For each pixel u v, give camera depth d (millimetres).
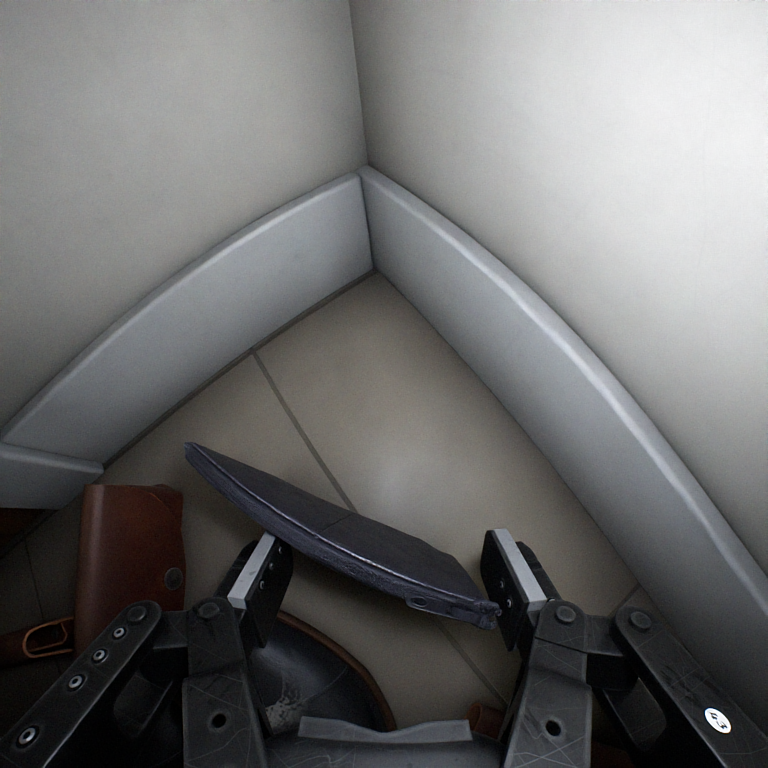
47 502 176
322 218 174
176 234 134
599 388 109
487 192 112
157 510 162
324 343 226
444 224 143
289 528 92
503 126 83
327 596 167
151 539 152
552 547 165
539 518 172
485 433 194
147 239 125
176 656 53
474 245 137
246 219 155
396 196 154
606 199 72
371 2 79
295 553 178
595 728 118
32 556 182
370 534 122
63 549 184
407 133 124
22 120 60
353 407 208
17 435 131
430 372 212
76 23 51
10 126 58
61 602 168
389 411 205
